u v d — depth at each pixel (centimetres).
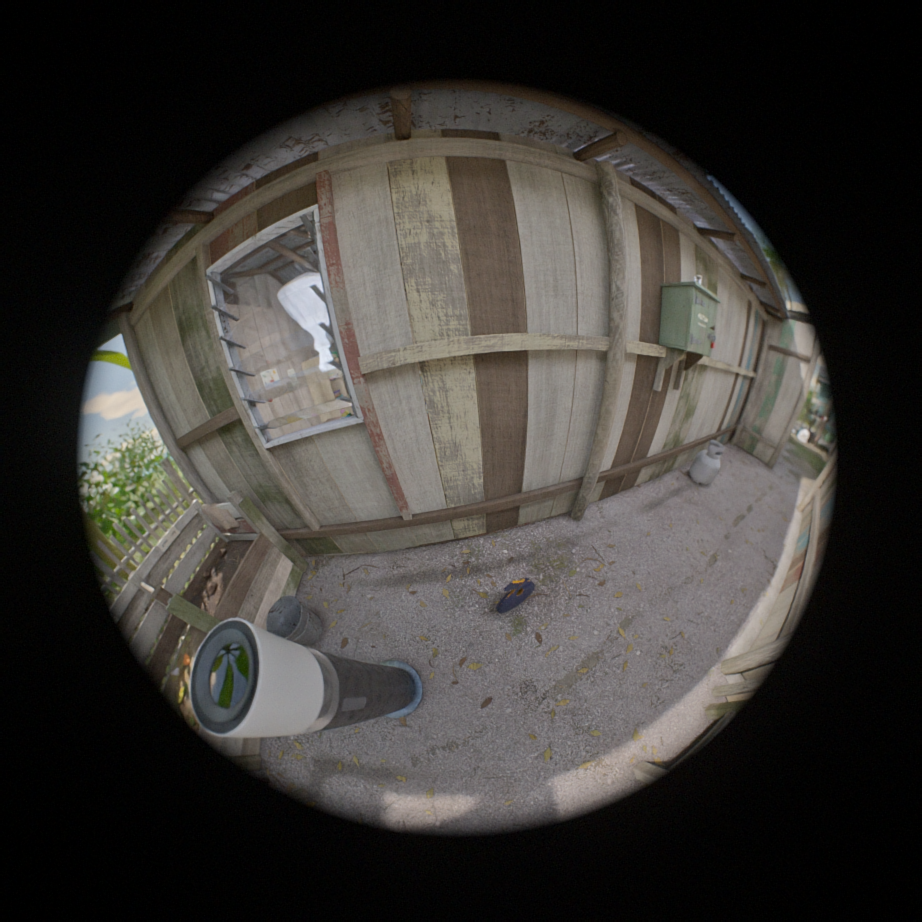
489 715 47.7
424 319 68.4
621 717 29.8
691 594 62.4
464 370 81.9
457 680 64.4
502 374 84.8
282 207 27.7
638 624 65.1
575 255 56.3
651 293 64.1
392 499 113.5
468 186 38.1
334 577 120.2
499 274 61.3
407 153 24.5
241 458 82.4
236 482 89.6
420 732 41.7
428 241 51.2
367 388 77.1
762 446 109.6
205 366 52.0
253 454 83.1
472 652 76.9
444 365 79.7
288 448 86.2
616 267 52.3
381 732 39.9
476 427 97.3
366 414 80.6
